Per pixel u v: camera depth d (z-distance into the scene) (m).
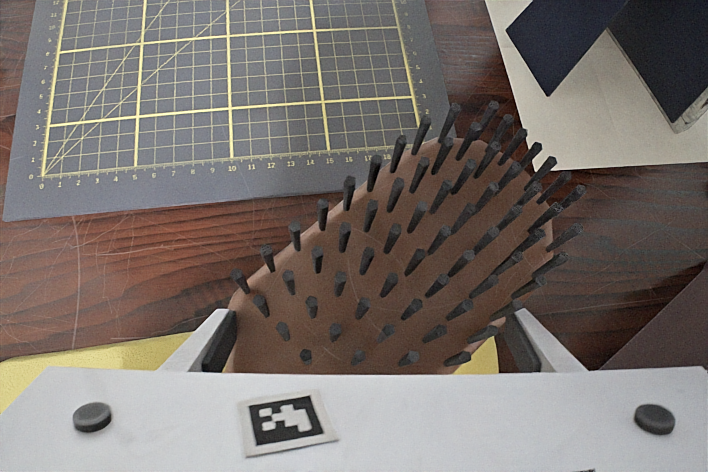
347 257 0.180
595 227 0.277
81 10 0.299
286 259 0.179
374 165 0.166
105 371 0.092
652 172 0.291
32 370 0.230
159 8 0.302
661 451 0.068
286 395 0.085
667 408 0.077
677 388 0.082
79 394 0.085
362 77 0.294
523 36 0.304
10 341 0.236
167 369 0.129
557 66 0.289
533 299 0.261
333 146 0.278
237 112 0.281
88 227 0.257
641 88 0.311
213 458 0.071
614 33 0.313
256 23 0.302
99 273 0.250
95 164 0.266
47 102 0.276
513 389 0.085
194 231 0.261
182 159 0.270
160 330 0.243
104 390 0.086
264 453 0.072
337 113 0.285
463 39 0.313
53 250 0.252
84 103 0.277
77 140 0.270
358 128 0.283
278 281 0.177
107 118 0.275
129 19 0.298
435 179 0.190
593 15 0.260
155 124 0.276
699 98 0.265
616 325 0.259
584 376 0.087
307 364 0.166
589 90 0.307
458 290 0.179
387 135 0.283
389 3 0.314
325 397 0.085
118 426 0.077
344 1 0.312
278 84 0.289
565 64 0.284
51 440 0.074
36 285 0.246
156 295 0.249
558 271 0.267
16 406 0.081
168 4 0.304
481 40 0.314
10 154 0.264
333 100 0.288
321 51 0.298
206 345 0.145
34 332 0.238
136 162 0.268
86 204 0.258
